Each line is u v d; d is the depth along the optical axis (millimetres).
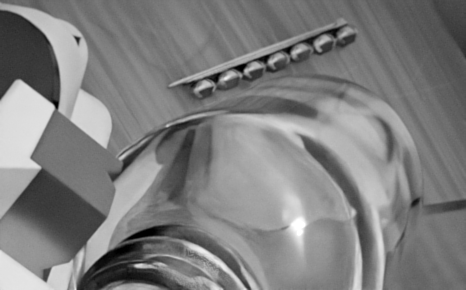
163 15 304
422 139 325
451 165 327
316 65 316
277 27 313
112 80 300
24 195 97
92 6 299
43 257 100
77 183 98
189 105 306
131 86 302
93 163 104
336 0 318
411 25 324
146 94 303
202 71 299
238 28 310
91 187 100
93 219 98
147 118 303
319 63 316
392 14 322
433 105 326
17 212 97
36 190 96
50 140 100
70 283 297
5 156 91
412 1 324
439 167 326
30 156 95
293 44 308
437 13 327
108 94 300
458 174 328
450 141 327
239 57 301
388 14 322
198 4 307
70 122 107
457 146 328
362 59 320
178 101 305
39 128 101
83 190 98
